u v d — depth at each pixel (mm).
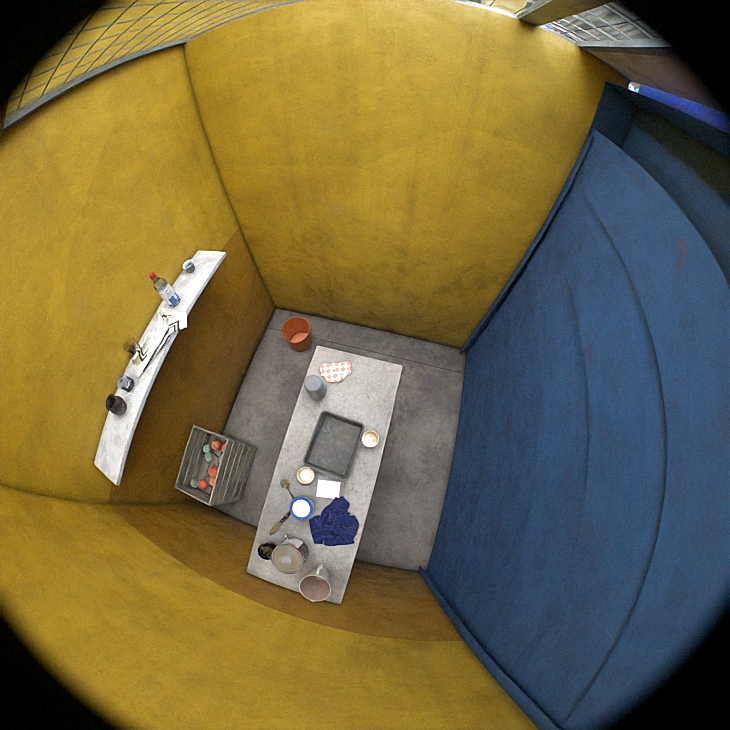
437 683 361
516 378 1266
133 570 513
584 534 460
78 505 604
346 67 620
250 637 496
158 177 832
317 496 1186
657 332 374
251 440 2115
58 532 322
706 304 185
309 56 565
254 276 2101
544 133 648
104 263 734
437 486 1969
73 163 316
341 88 727
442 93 663
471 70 514
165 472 1398
